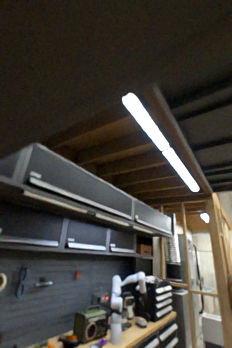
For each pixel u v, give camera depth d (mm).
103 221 1937
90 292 1976
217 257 2529
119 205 1827
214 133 1370
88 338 1502
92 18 249
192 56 284
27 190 1054
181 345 2671
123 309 2402
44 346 1395
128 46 279
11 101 406
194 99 1016
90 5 236
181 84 1004
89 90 361
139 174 2564
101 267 2191
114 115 1431
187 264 2709
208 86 1003
